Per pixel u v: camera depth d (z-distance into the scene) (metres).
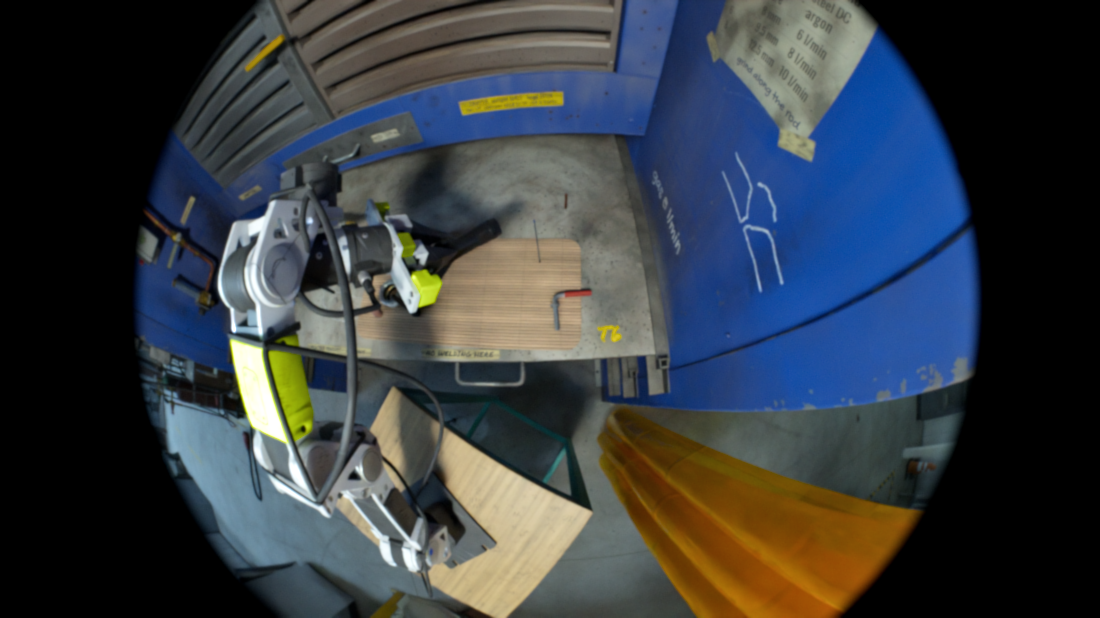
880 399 0.085
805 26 0.076
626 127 0.513
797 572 0.440
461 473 0.415
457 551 0.351
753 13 0.122
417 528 0.254
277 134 0.351
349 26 0.211
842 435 1.157
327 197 0.187
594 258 0.589
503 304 0.553
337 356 0.168
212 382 0.727
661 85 0.402
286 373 0.132
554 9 0.278
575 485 0.528
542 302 0.554
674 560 1.014
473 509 0.392
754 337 0.256
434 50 0.348
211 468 0.861
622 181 0.660
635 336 0.534
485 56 0.356
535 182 0.659
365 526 0.357
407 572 0.959
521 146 0.707
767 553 0.693
